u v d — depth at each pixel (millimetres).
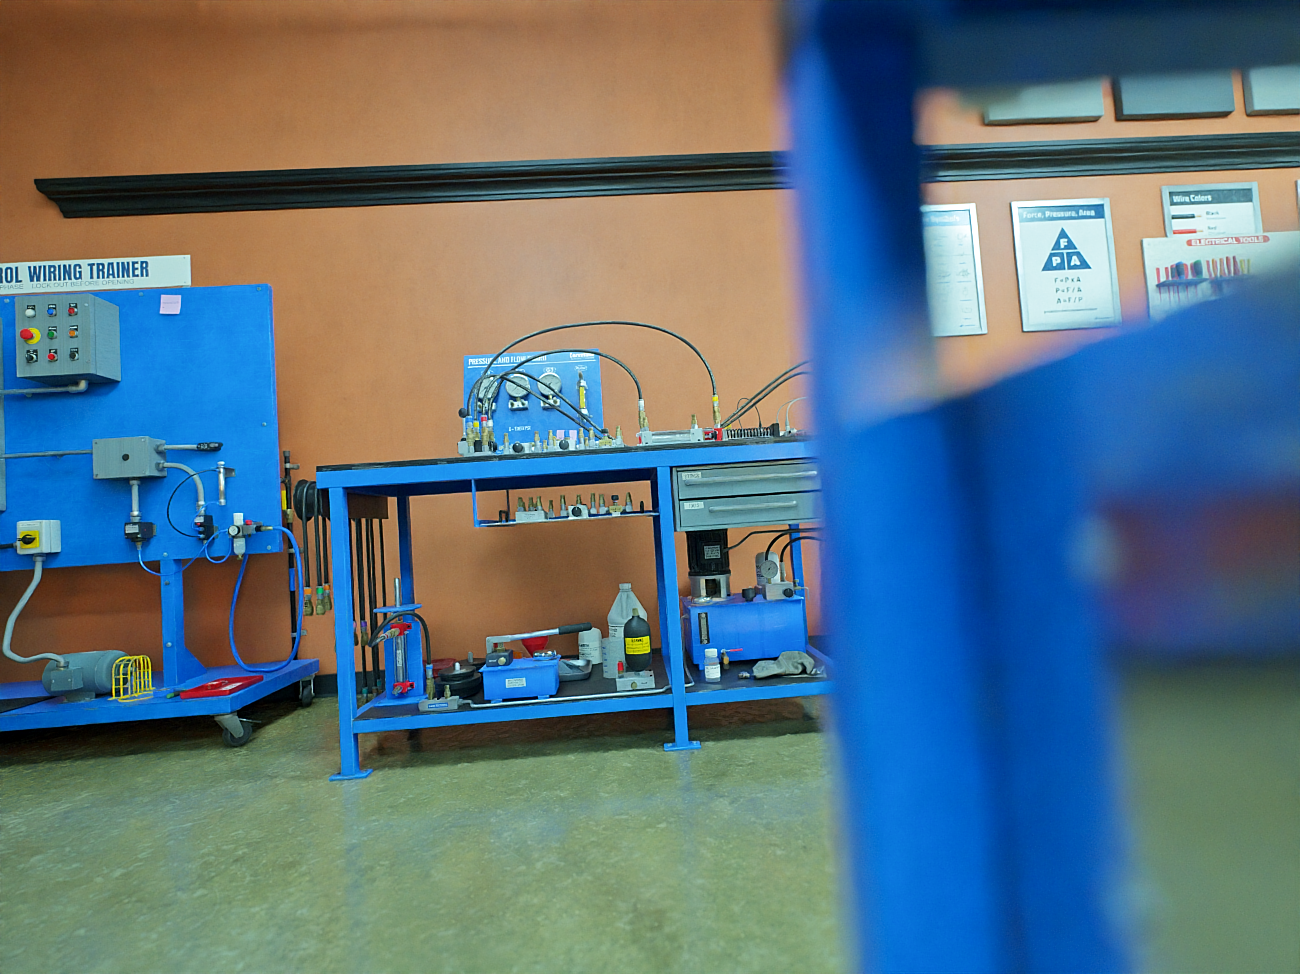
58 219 2947
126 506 2464
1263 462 97
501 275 3036
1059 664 151
